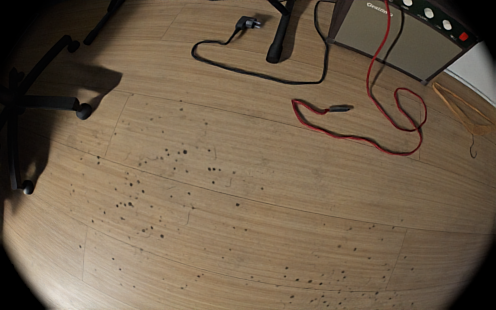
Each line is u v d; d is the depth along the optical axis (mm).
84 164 508
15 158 427
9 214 463
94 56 580
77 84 559
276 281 458
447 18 286
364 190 503
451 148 528
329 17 615
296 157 518
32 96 441
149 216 486
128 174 505
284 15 574
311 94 551
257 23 600
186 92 549
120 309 426
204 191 500
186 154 517
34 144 518
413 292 437
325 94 552
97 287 437
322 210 493
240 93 549
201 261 467
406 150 524
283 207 495
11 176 413
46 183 494
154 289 447
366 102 550
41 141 520
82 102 545
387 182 507
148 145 520
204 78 557
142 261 462
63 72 571
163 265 462
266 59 554
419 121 543
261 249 475
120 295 437
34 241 452
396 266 459
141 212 487
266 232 483
